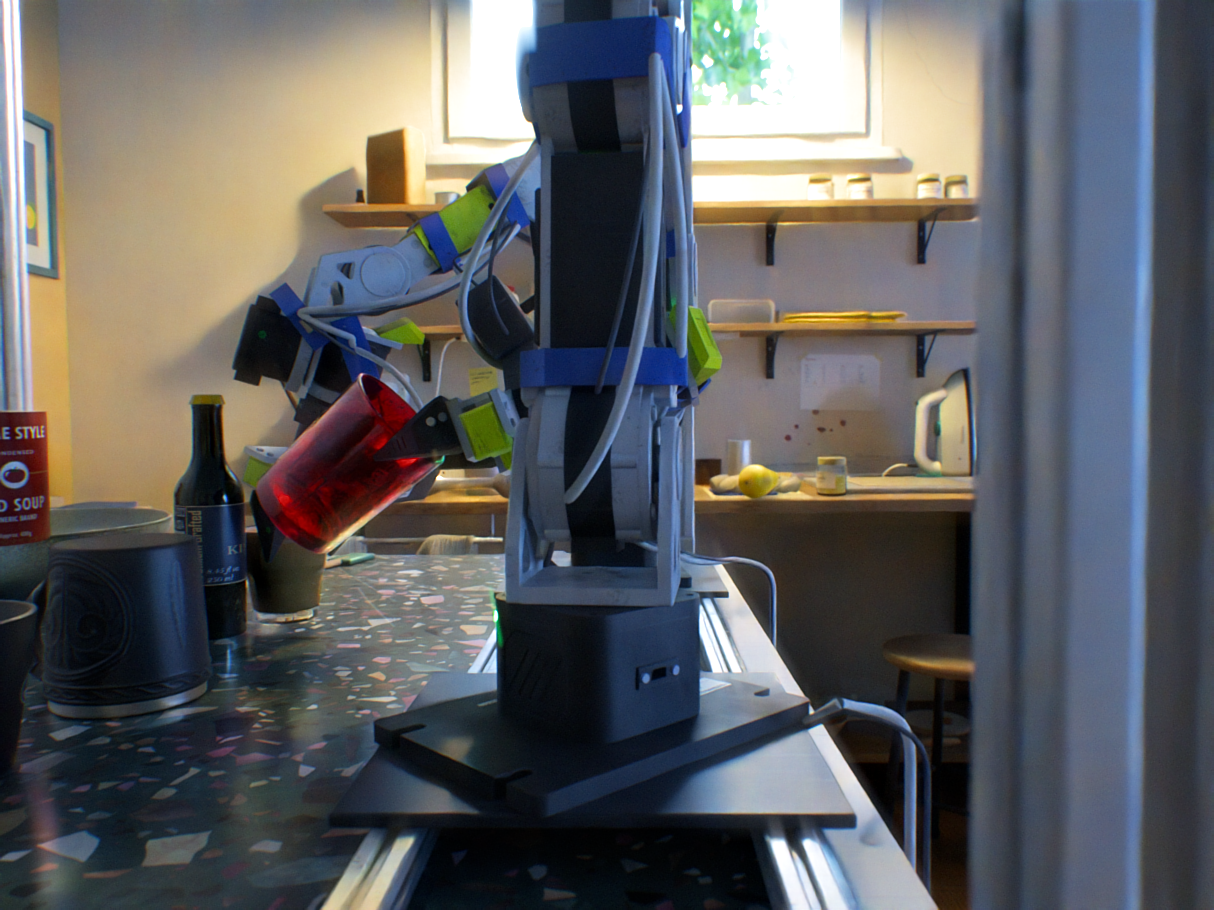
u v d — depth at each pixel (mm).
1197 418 121
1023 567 138
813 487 2177
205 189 2590
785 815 371
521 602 445
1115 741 120
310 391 822
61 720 577
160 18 2572
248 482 775
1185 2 123
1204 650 121
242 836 415
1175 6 123
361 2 2560
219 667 696
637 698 436
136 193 2594
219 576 779
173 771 492
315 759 508
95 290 2608
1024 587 129
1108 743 120
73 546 592
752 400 2590
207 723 569
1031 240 126
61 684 578
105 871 384
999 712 140
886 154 2519
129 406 2621
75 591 577
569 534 457
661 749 417
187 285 2603
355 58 2567
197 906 356
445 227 831
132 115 2585
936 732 2065
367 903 317
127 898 363
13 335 1220
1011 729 139
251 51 2572
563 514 449
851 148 2521
